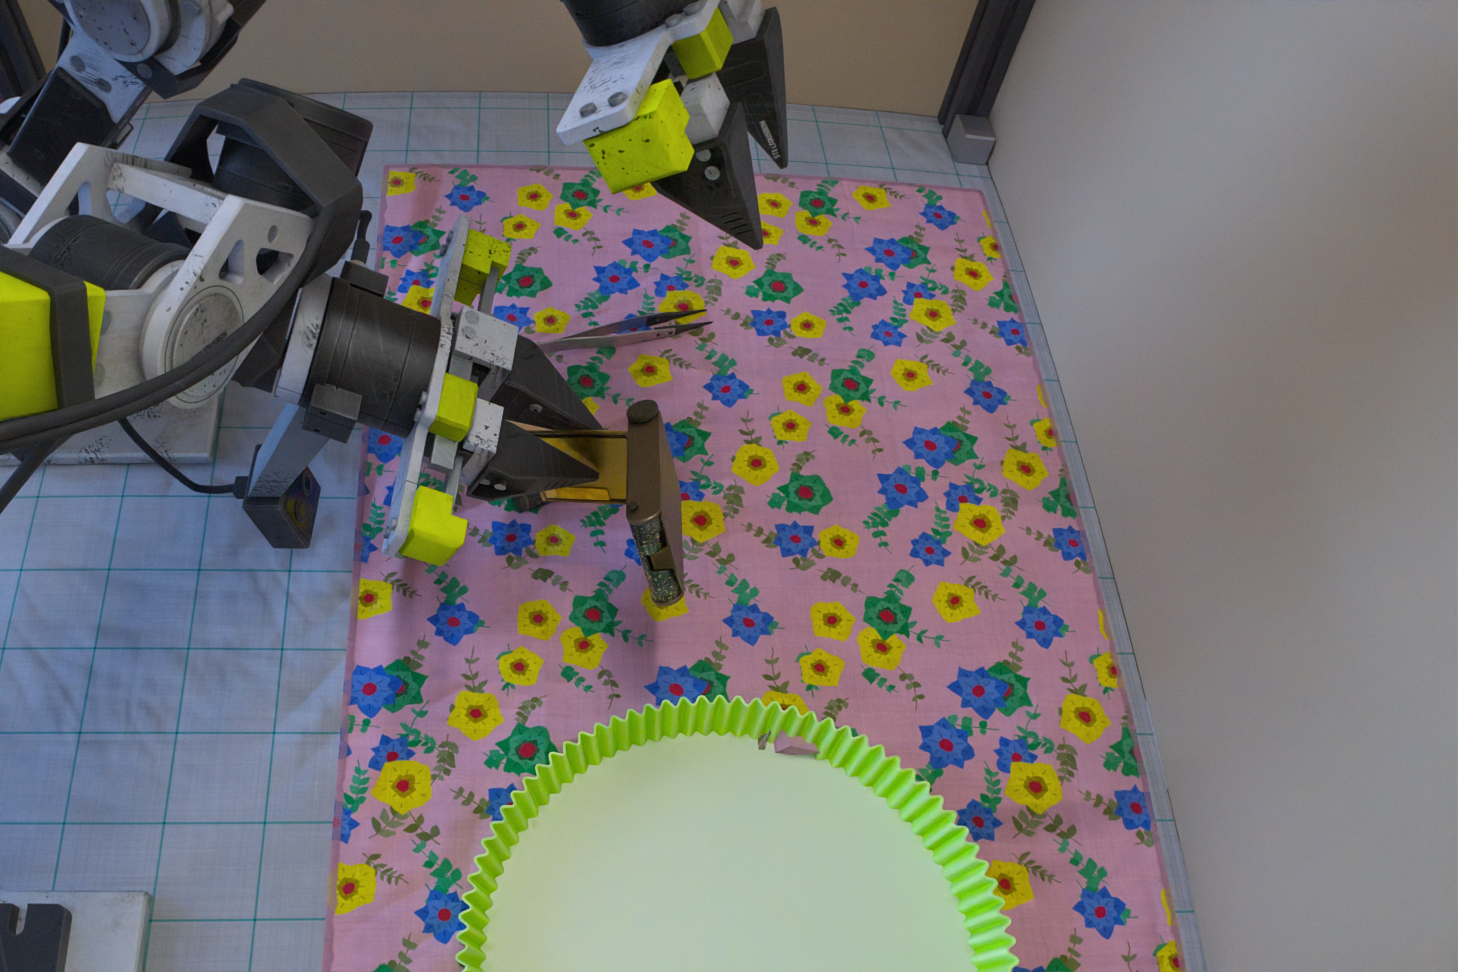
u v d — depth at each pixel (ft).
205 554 2.027
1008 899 1.814
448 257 1.564
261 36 2.408
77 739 1.868
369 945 1.741
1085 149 2.076
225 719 1.894
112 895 1.729
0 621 1.955
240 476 1.898
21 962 1.651
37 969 1.648
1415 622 1.286
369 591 2.005
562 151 2.510
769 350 2.279
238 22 1.333
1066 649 2.014
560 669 1.955
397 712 1.905
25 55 2.313
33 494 2.068
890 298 2.355
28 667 1.920
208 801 1.832
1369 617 1.374
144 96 1.575
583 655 1.969
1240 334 1.631
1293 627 1.549
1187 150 1.722
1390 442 1.316
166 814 1.820
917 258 2.412
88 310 1.029
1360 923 1.391
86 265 1.127
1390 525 1.324
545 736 1.898
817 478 2.149
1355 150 1.376
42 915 1.682
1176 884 1.839
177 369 1.032
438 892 1.780
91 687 1.909
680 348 2.270
